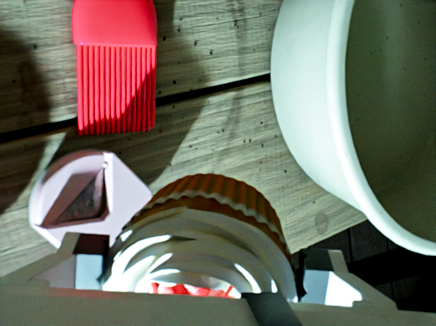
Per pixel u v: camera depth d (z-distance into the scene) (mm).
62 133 349
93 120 353
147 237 220
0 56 327
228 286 214
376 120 496
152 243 217
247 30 420
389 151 509
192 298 184
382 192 503
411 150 525
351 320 183
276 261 218
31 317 170
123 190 352
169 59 386
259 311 178
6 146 332
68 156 347
